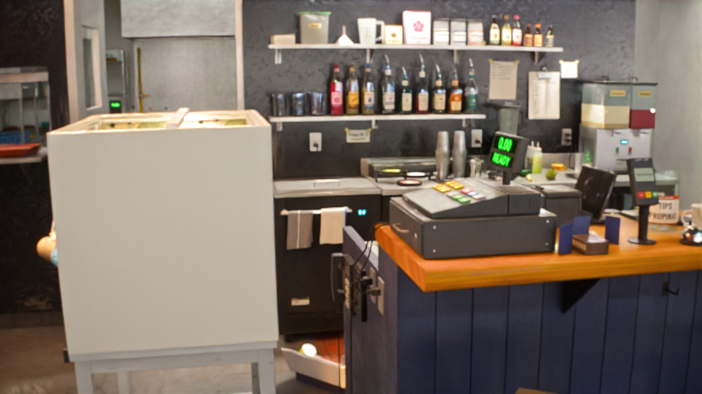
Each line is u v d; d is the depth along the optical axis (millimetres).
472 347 2329
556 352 2408
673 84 6191
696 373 2574
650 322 2476
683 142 6107
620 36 5050
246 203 2126
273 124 4613
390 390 2393
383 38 4535
